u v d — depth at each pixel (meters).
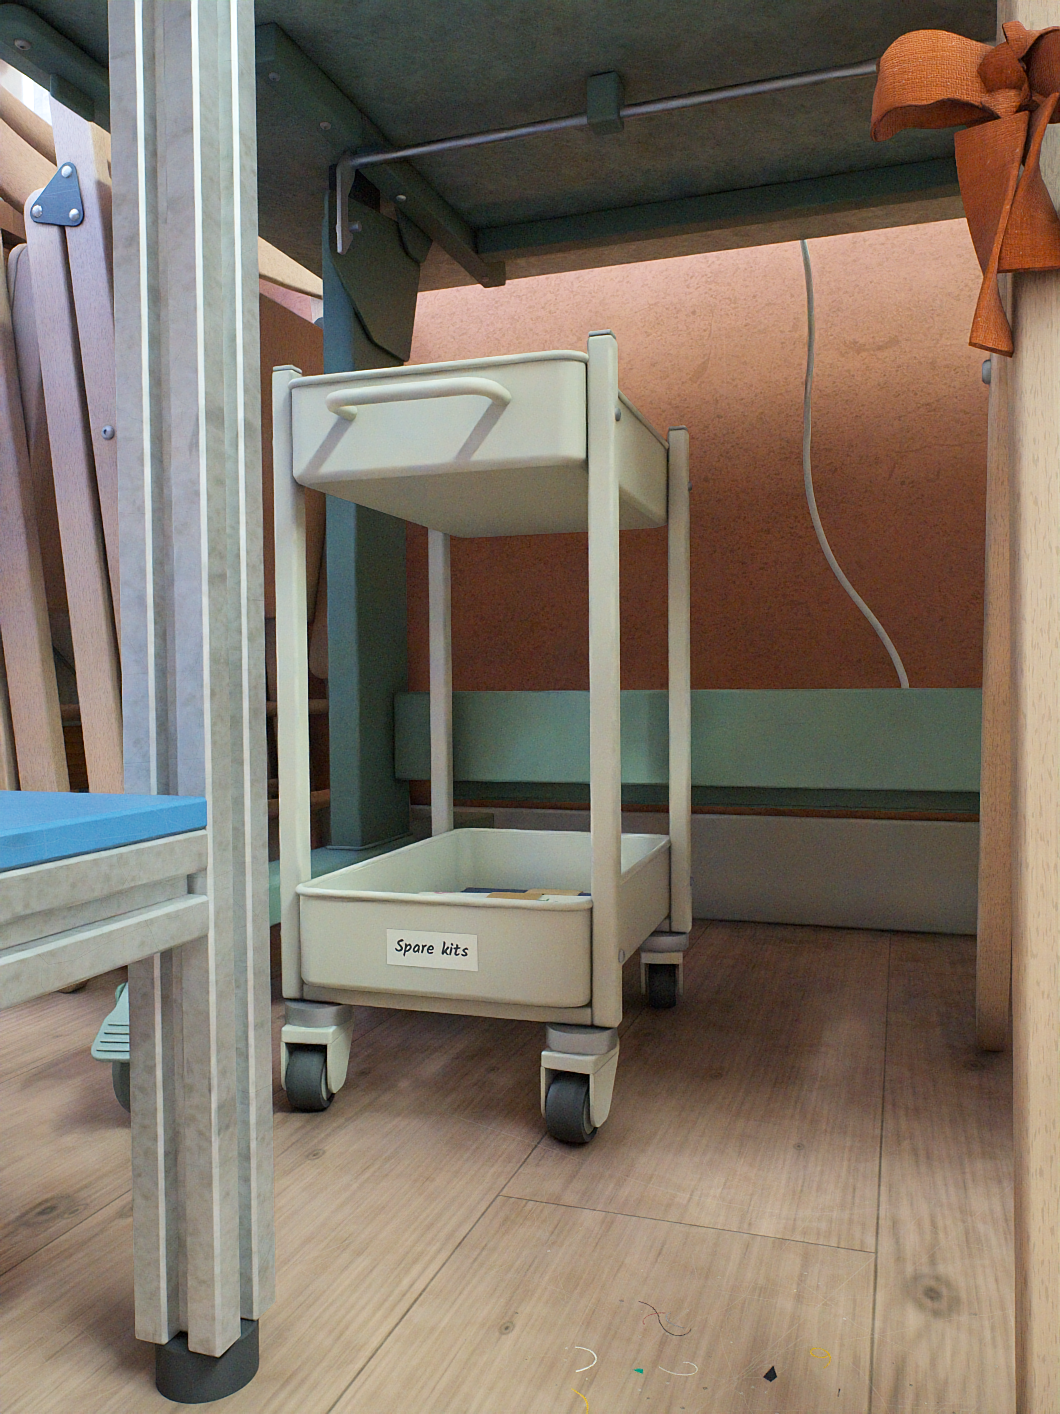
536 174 0.953
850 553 1.182
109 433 0.915
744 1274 0.496
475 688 1.329
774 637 1.211
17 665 0.963
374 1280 0.494
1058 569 0.341
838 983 0.969
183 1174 0.418
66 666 1.490
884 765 0.849
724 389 1.221
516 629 1.309
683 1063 0.770
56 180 0.927
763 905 1.209
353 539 0.919
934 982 0.970
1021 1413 0.310
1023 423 0.353
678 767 0.875
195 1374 0.410
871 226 1.069
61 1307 0.475
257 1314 0.429
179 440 0.398
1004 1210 0.553
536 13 0.723
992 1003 0.746
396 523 0.992
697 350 1.229
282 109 0.841
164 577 0.412
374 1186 0.586
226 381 0.419
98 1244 0.528
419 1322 0.461
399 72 0.792
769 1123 0.665
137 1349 0.444
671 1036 0.829
